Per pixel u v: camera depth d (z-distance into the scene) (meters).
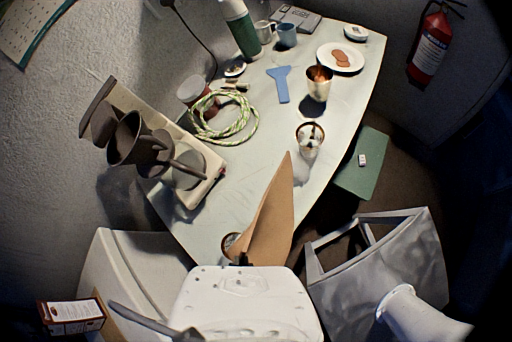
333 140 0.382
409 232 0.239
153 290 0.379
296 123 0.435
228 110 0.536
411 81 0.466
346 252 0.796
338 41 0.485
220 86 0.595
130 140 0.319
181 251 0.701
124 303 0.292
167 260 0.574
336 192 0.819
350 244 0.806
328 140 0.388
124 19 0.289
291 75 0.499
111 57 0.331
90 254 0.414
